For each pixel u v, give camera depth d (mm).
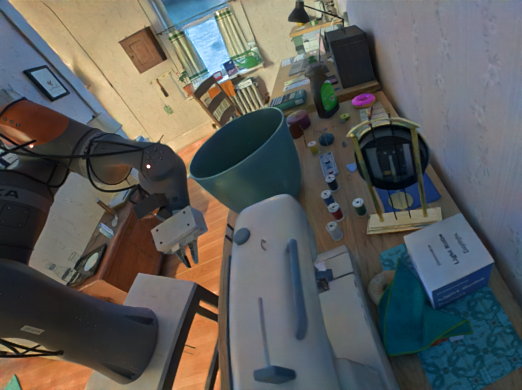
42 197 246
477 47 359
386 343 453
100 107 1179
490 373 428
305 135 933
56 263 734
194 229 460
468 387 414
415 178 543
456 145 607
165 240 416
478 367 436
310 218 670
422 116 779
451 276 431
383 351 426
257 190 542
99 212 1122
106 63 1335
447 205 678
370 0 834
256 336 212
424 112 744
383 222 626
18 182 201
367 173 505
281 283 252
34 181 231
